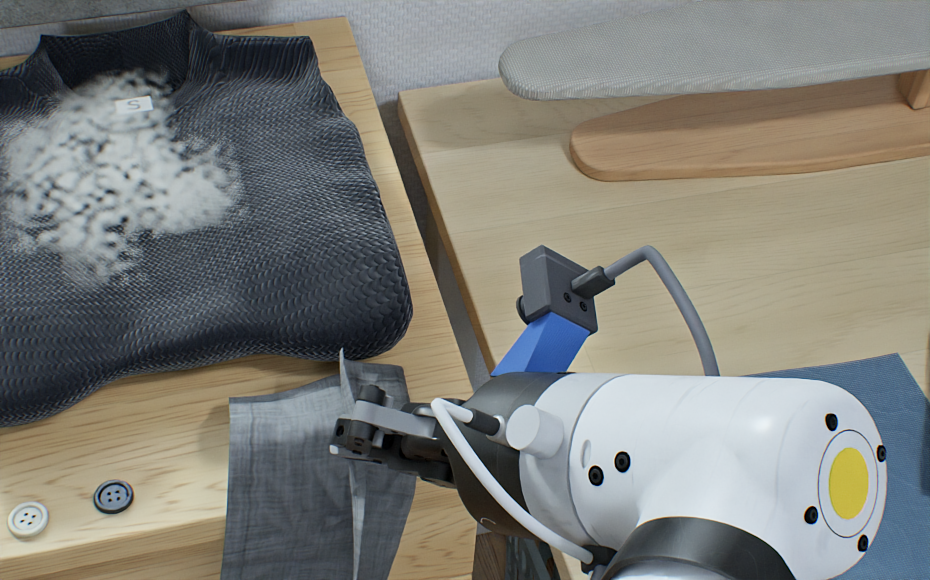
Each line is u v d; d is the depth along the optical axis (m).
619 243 0.983
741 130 1.053
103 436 0.747
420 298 0.828
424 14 1.055
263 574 0.764
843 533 0.476
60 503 0.716
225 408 0.764
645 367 0.905
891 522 0.830
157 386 0.772
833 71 0.969
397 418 0.603
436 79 1.108
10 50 0.980
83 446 0.742
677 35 0.981
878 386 0.902
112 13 0.921
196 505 0.720
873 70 0.977
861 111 1.076
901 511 0.836
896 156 1.054
